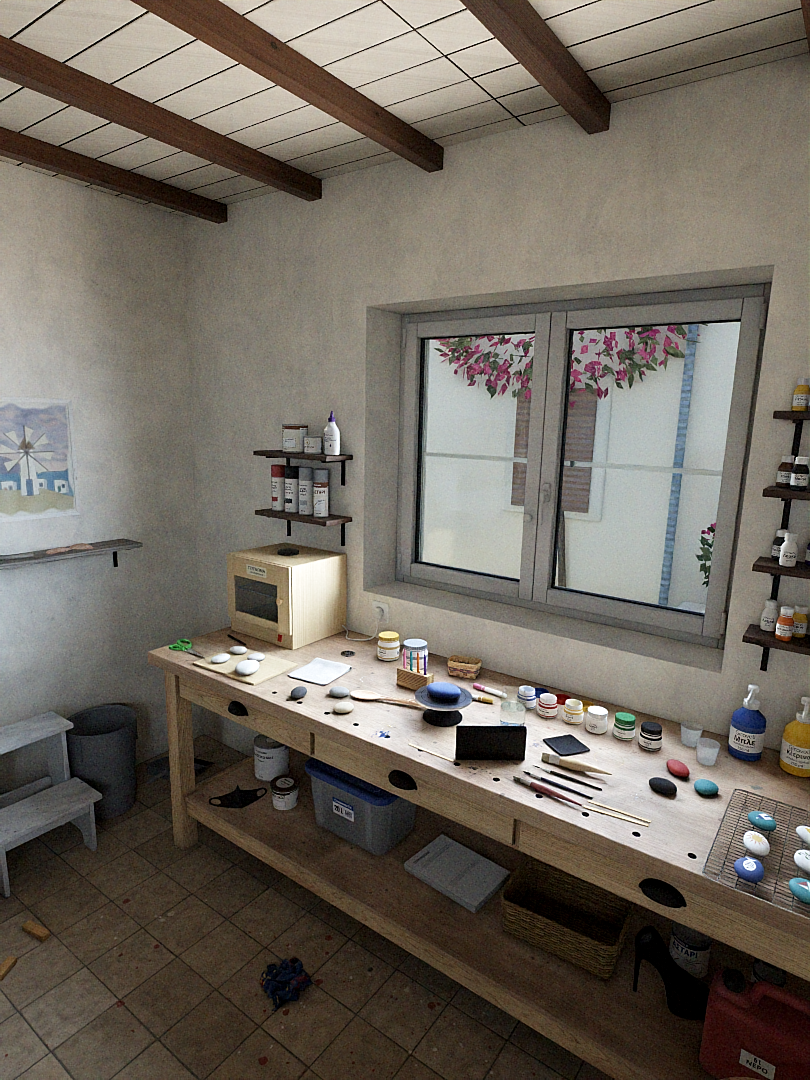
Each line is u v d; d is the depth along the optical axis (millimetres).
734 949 1879
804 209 1608
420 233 2272
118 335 2844
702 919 1377
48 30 1549
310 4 1427
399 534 2813
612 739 1866
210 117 1990
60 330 2641
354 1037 1837
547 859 1587
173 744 2523
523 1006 1715
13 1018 1862
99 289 2748
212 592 3313
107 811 2779
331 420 2528
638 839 1419
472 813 1705
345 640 2632
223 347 2982
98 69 1723
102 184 2407
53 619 2783
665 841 1414
